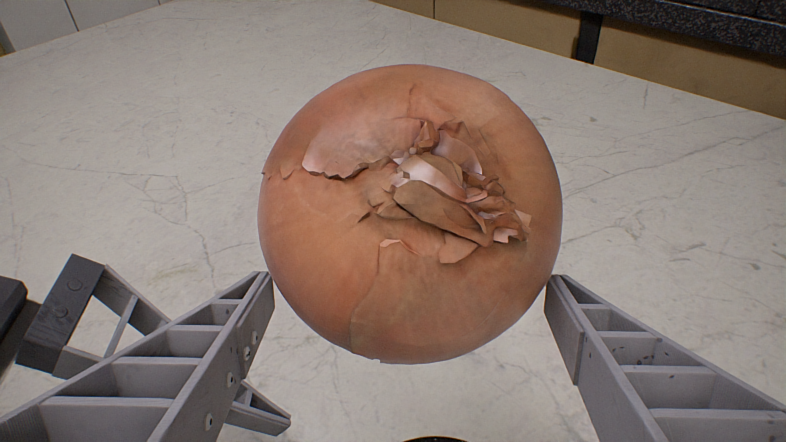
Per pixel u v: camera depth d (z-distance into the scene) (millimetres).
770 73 722
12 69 705
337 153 115
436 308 115
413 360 129
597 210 441
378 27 747
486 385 328
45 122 597
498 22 966
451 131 111
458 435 305
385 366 342
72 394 99
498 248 113
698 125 526
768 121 525
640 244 410
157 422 93
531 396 321
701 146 500
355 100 120
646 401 104
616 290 378
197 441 99
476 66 644
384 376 336
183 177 506
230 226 450
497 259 114
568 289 136
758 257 394
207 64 687
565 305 129
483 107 118
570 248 411
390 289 113
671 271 388
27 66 710
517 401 319
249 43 729
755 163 477
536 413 313
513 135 117
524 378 330
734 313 358
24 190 503
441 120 111
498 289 116
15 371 353
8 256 436
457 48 684
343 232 113
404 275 112
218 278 406
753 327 349
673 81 812
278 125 567
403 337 120
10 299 179
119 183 504
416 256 111
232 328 118
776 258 393
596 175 476
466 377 333
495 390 325
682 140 509
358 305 116
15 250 441
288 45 718
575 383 122
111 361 105
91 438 95
